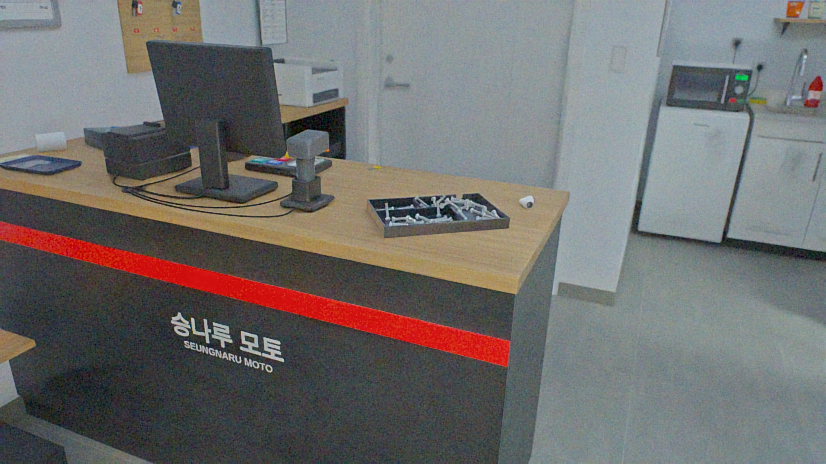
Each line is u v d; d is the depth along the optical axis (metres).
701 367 2.503
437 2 2.942
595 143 2.762
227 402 1.637
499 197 1.603
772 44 3.747
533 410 1.822
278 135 1.454
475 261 1.202
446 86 3.066
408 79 3.134
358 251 1.255
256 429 1.627
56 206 1.644
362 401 1.440
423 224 1.317
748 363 2.542
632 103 2.644
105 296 1.691
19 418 2.079
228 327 1.536
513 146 3.033
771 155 3.476
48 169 1.713
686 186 3.703
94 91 2.143
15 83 1.878
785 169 3.472
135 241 1.566
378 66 3.151
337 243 1.271
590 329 2.770
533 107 2.929
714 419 2.187
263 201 1.513
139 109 2.341
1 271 1.850
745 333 2.778
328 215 1.430
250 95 1.420
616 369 2.470
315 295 1.385
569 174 2.857
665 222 3.824
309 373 1.478
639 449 2.026
